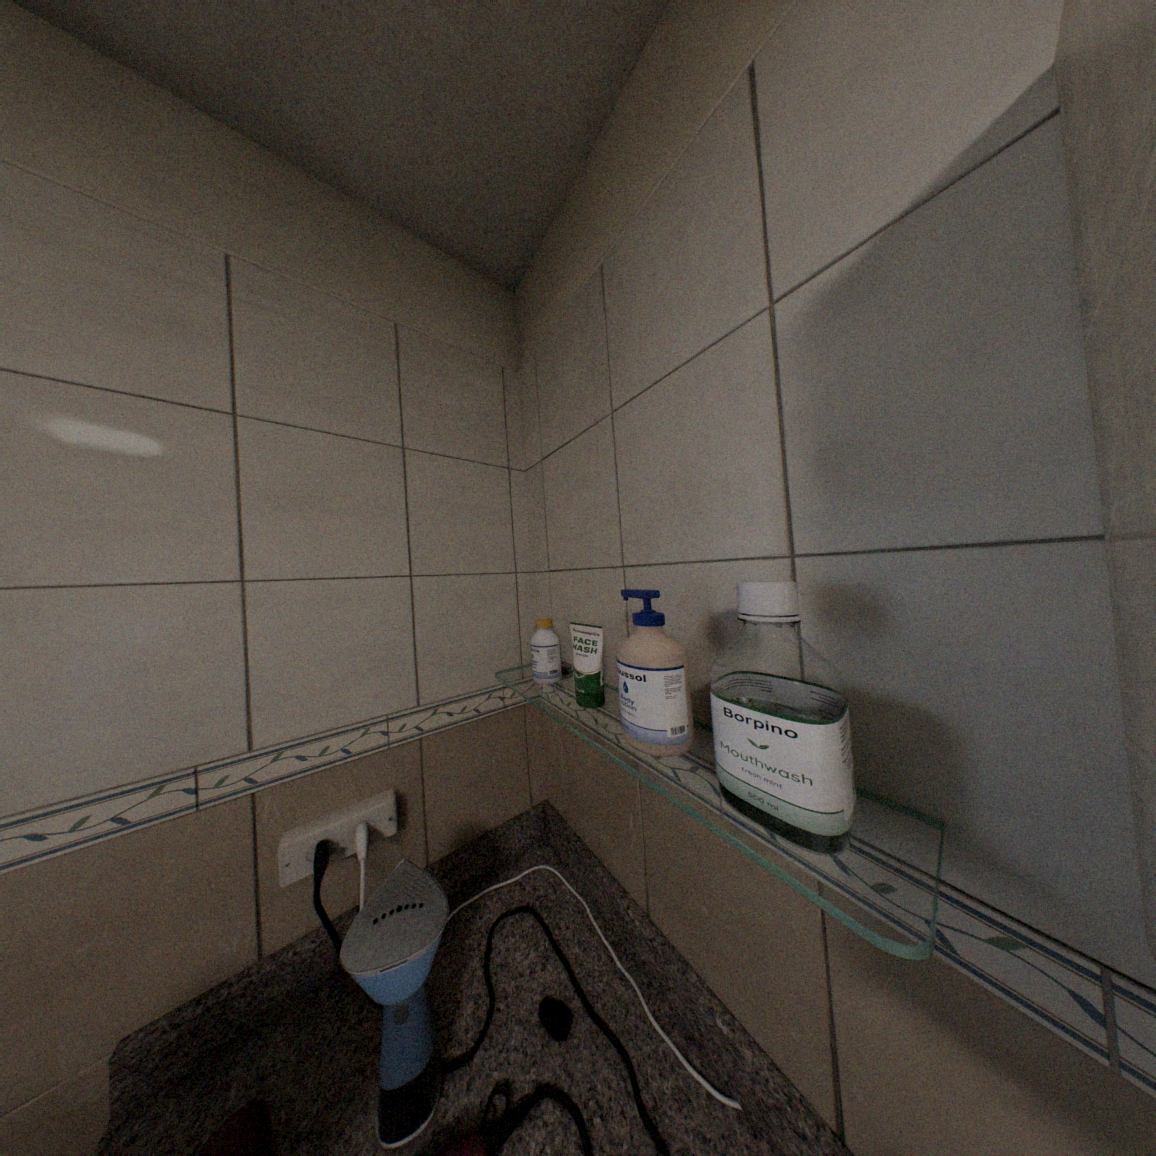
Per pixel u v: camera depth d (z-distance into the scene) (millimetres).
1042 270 159
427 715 509
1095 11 113
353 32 345
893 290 202
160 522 353
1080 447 152
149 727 340
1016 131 163
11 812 290
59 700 308
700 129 305
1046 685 163
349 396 470
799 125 239
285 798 402
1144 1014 146
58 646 309
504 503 619
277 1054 342
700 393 317
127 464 342
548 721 617
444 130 424
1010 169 165
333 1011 374
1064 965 162
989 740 179
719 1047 312
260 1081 324
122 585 336
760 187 265
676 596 353
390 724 477
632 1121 291
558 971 404
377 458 488
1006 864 176
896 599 207
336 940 340
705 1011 324
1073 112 137
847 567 227
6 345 302
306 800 414
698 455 322
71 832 307
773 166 254
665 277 345
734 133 278
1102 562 149
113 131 354
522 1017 363
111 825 321
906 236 196
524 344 645
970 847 186
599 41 358
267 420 414
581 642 395
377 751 465
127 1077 308
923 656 198
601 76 383
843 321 223
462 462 572
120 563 335
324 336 456
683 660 276
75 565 318
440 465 547
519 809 599
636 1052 333
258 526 402
